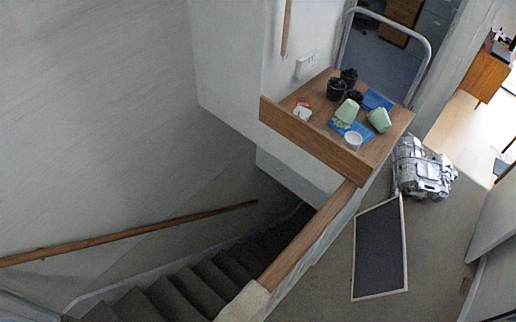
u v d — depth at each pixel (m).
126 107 1.156
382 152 1.157
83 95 0.957
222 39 1.071
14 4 0.590
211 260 3.011
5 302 1.008
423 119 2.299
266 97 1.134
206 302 2.376
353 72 1.313
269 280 0.841
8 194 0.889
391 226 1.664
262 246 3.785
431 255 1.877
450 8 2.749
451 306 1.662
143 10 0.943
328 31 1.254
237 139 2.075
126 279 1.928
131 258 1.840
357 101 1.223
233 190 2.529
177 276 2.487
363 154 1.142
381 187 2.193
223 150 2.011
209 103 1.434
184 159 1.712
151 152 1.446
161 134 1.430
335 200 1.017
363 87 1.406
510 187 1.782
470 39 1.648
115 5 0.846
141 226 1.738
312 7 1.035
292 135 1.150
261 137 1.312
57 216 1.150
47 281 1.285
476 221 2.057
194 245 2.547
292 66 1.196
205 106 1.479
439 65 1.911
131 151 1.327
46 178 1.007
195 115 1.557
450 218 2.063
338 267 1.807
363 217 1.920
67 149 1.024
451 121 2.748
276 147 1.282
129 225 1.632
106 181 1.297
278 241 4.057
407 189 2.053
